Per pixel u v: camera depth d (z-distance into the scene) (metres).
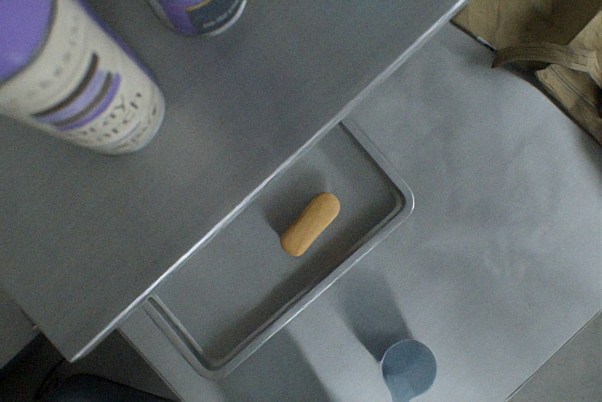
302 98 0.429
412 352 0.880
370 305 0.882
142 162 0.427
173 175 0.427
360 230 0.883
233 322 0.878
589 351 1.775
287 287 0.880
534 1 0.893
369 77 0.430
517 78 0.895
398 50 0.431
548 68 0.884
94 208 0.426
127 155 0.427
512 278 0.884
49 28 0.238
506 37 0.892
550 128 0.892
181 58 0.430
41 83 0.258
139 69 0.369
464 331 0.881
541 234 0.886
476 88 0.894
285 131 0.428
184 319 0.878
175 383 0.877
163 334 0.880
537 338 0.881
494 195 0.888
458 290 0.883
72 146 0.428
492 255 0.885
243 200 0.427
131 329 0.880
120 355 1.771
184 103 0.429
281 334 0.880
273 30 0.431
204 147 0.428
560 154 0.891
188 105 0.429
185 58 0.430
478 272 0.884
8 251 0.425
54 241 0.425
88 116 0.320
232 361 0.844
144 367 1.770
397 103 0.893
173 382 0.877
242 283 0.880
